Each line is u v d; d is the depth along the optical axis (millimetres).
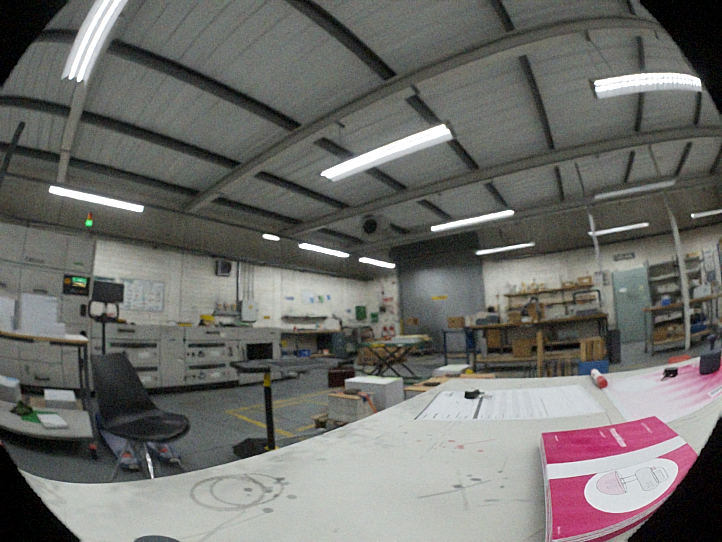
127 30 1890
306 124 3789
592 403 379
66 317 2770
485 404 494
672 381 332
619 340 3881
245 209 6715
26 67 1398
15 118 2185
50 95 2249
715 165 3294
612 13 1429
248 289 7276
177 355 3890
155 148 4130
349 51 2737
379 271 10874
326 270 9614
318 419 2546
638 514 72
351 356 9421
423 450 326
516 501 182
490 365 5750
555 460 209
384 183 5682
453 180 5413
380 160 3150
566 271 7152
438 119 3926
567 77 2787
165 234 5878
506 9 2014
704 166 3700
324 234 9311
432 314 9191
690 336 3088
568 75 2748
